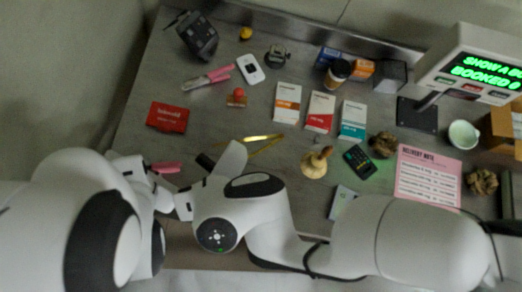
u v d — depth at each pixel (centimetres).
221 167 80.0
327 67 118.9
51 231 32.5
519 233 45.9
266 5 115.0
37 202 34.0
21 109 68.5
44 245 32.0
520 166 121.1
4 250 31.7
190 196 74.9
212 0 114.1
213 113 110.2
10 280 32.1
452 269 41.5
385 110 120.1
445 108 124.1
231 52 118.2
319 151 111.5
